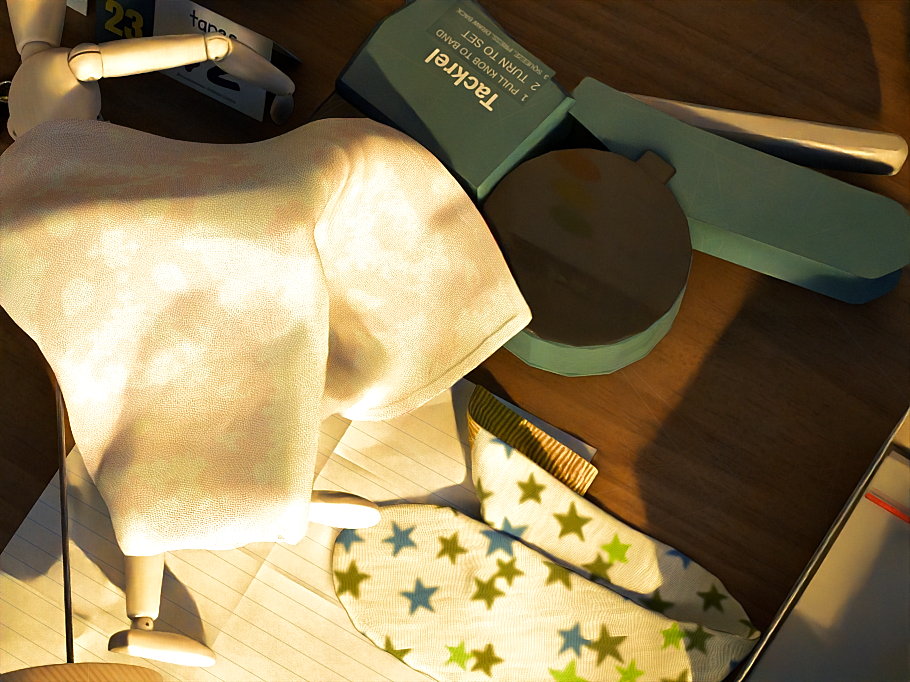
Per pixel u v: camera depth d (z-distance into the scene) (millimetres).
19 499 721
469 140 737
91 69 704
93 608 704
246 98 780
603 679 686
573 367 730
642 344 724
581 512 715
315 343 668
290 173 679
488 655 694
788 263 746
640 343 721
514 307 707
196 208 669
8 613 703
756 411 735
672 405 736
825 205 732
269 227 668
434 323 731
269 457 654
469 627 698
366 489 722
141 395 672
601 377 741
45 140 701
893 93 791
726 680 694
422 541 711
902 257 724
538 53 798
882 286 746
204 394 670
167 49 711
